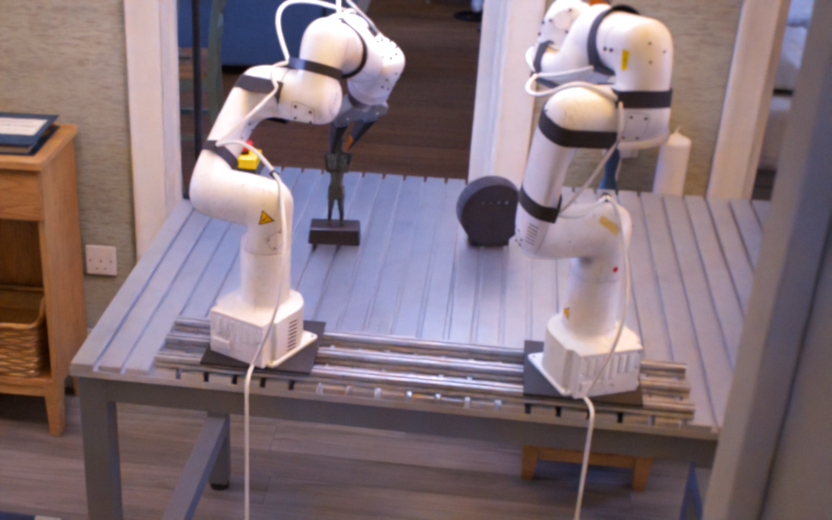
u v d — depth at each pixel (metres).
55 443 3.458
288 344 2.008
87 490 2.188
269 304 1.989
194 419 3.571
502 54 3.057
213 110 5.081
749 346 0.457
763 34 2.918
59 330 3.365
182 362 2.027
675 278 2.346
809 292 0.424
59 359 3.387
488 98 3.273
